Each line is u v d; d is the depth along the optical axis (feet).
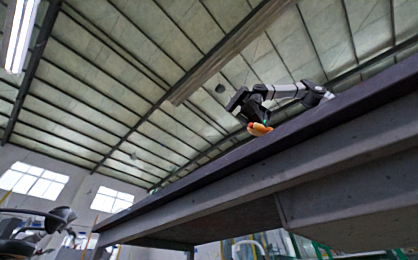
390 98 0.950
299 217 1.120
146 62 28.661
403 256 4.377
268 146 1.250
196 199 1.684
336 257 10.747
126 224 2.464
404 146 0.888
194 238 3.584
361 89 0.979
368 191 0.951
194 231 3.126
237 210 2.310
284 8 5.461
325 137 1.115
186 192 1.818
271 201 2.093
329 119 1.059
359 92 0.978
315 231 1.192
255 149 1.305
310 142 1.169
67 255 5.414
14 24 5.530
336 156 1.012
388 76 0.914
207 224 2.794
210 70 6.920
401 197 0.853
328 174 1.096
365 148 0.932
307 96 2.345
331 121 1.073
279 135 1.215
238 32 5.916
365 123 0.995
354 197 0.979
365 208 0.924
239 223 2.806
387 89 0.904
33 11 5.339
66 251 5.443
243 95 1.941
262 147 1.272
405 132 0.851
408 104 0.900
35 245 3.757
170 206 1.931
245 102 2.020
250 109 2.010
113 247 34.756
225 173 1.534
